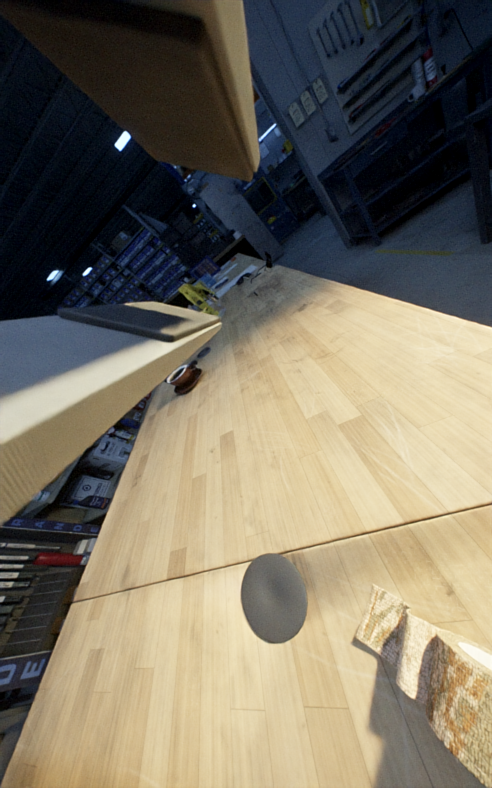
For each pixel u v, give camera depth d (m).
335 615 0.221
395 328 0.429
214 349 1.005
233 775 0.194
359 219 2.745
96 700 0.304
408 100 2.012
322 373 0.468
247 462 0.428
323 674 0.201
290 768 0.179
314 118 2.134
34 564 1.511
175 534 0.416
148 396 3.319
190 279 3.721
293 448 0.385
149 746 0.240
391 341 0.413
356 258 2.633
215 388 0.730
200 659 0.264
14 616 1.352
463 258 1.572
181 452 0.594
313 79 1.974
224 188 4.170
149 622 0.333
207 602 0.302
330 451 0.341
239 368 0.722
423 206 2.485
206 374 0.860
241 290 1.492
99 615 0.397
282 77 1.950
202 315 0.063
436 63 1.980
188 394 0.835
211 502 0.416
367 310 0.519
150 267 5.454
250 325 0.930
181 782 0.209
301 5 1.724
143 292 5.843
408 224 2.414
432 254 1.814
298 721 0.192
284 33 1.801
